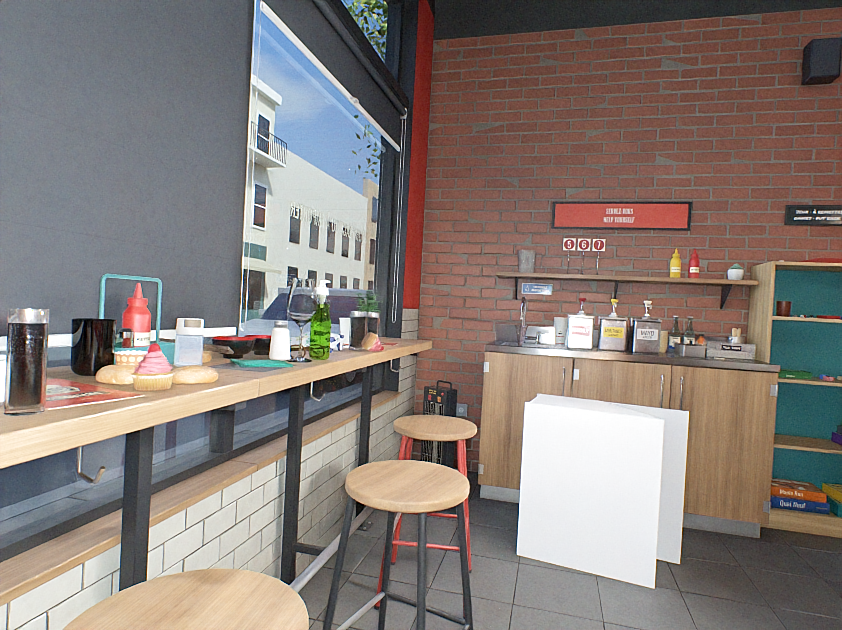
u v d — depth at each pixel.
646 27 3.197
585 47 3.285
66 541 1.077
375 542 2.364
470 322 3.471
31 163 0.982
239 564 1.611
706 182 3.108
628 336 3.199
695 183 3.123
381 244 3.153
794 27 2.993
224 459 1.651
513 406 2.869
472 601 1.928
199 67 1.417
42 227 1.009
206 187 1.468
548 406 2.262
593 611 1.903
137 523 1.115
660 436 2.080
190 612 0.731
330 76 2.173
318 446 2.120
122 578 1.120
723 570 2.272
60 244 1.046
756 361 2.705
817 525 2.717
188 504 1.333
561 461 2.237
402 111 3.080
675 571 2.239
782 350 2.998
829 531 2.703
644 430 2.105
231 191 1.580
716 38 3.095
